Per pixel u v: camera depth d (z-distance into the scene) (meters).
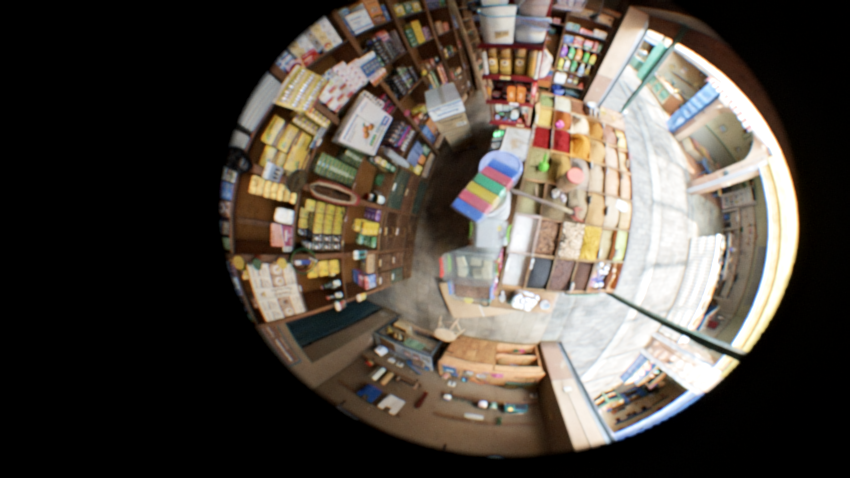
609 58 1.135
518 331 1.941
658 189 2.355
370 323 1.269
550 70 1.887
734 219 1.730
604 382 1.408
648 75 0.728
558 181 1.311
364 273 1.190
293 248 0.329
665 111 2.871
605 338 1.848
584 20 0.609
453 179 2.341
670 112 2.897
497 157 0.957
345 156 0.759
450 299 1.942
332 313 0.927
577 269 1.299
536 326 1.959
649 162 2.448
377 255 1.340
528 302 1.242
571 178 1.118
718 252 1.205
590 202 1.322
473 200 0.653
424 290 2.050
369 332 1.078
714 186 1.494
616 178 1.444
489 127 2.503
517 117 1.544
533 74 0.841
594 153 1.467
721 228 2.183
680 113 1.959
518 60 0.742
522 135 1.413
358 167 0.943
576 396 0.453
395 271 1.649
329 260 0.690
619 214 1.382
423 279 2.083
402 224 1.785
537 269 1.273
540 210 1.399
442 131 1.730
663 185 2.369
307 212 0.532
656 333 1.669
